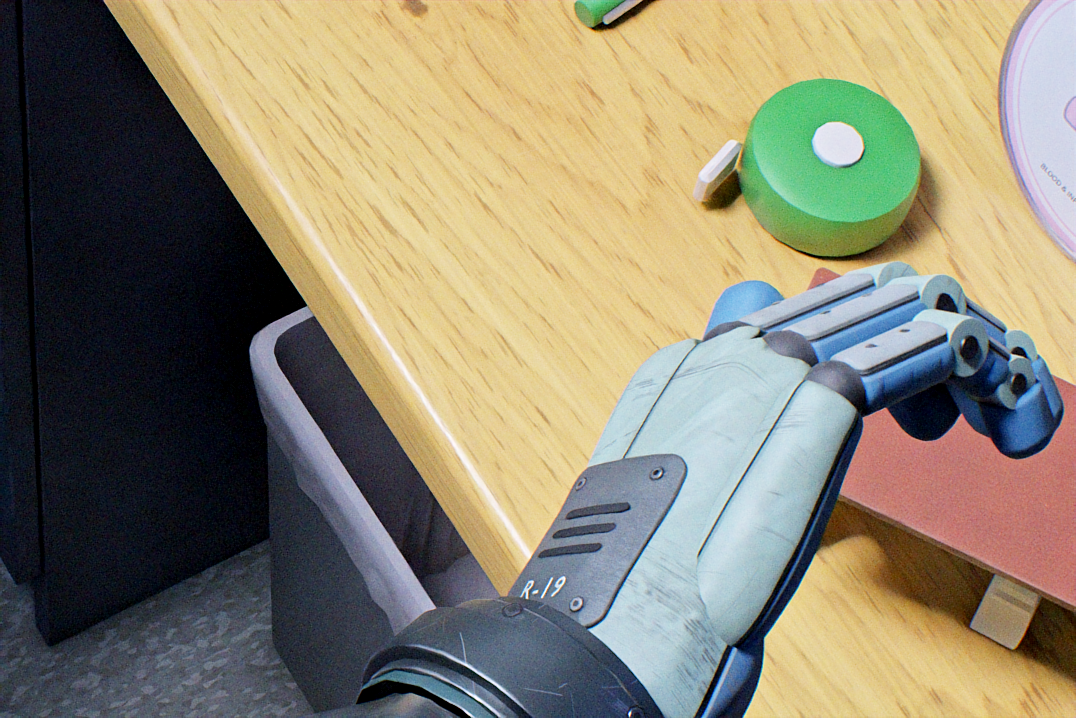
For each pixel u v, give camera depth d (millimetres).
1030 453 555
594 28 901
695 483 528
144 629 1783
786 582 517
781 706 789
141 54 926
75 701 1759
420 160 875
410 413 840
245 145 879
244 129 880
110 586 1747
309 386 1529
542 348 844
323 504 1473
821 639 799
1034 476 750
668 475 531
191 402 1594
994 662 796
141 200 1384
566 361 842
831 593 806
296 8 903
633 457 543
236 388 1609
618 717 500
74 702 1759
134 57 1276
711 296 853
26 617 1786
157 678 1767
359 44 896
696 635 513
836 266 859
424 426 835
